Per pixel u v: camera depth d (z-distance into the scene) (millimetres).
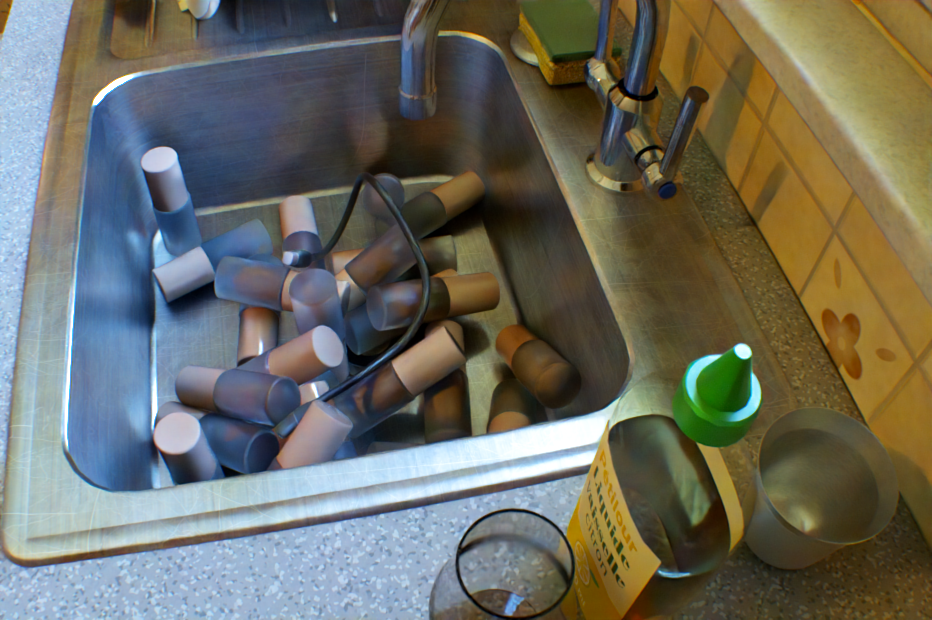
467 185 824
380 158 846
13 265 570
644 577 335
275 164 821
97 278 616
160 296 772
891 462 410
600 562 378
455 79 790
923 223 345
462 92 799
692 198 632
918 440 461
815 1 456
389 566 449
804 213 550
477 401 715
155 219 813
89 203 627
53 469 471
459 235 830
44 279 559
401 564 450
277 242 817
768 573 451
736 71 604
